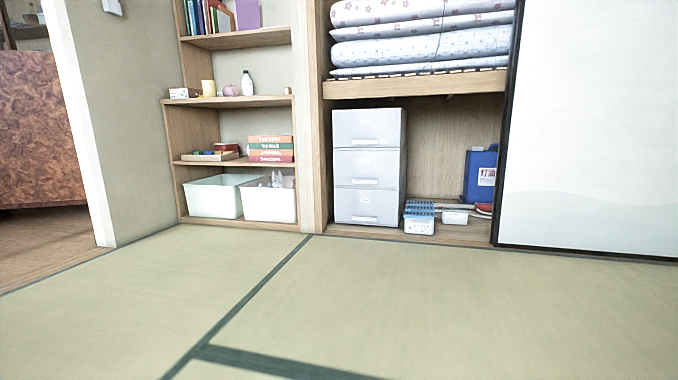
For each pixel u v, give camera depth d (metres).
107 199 1.528
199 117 2.088
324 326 0.930
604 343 0.849
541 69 1.284
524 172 1.386
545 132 1.330
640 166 1.271
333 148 1.806
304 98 1.569
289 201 1.758
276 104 1.957
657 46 1.176
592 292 1.096
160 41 1.791
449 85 1.453
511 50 1.324
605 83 1.240
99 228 1.585
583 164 1.320
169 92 1.864
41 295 1.150
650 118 1.228
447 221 1.846
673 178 1.252
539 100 1.310
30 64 1.816
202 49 2.094
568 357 0.800
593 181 1.325
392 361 0.790
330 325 0.934
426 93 1.487
